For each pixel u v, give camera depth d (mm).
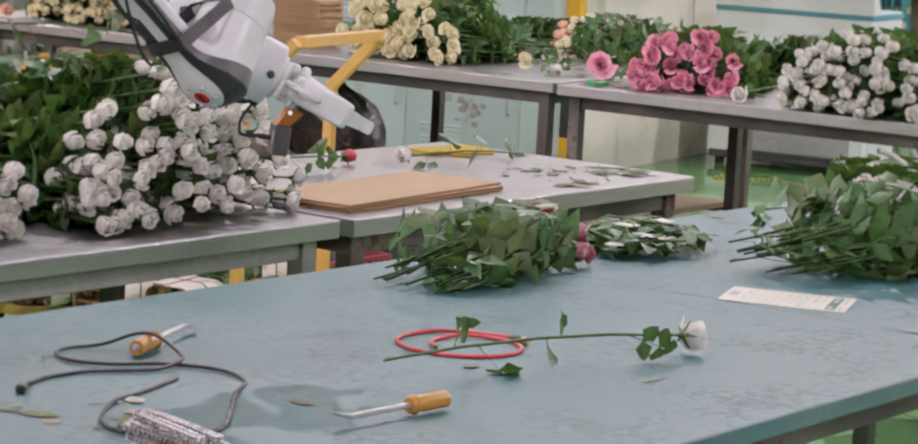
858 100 7291
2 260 4016
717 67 7827
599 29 9116
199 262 4432
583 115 7932
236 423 3054
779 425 3279
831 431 3481
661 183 5553
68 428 2978
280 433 3014
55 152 4369
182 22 3220
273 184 5124
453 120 11847
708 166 12955
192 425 2790
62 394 3159
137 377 3286
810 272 4495
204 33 3268
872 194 4629
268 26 3323
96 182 4304
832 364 3644
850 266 4417
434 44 8364
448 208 4927
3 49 13599
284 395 3227
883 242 4394
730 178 8824
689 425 3185
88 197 4292
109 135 4410
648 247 4507
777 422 3274
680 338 3643
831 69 7338
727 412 3276
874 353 3749
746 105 7535
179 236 4367
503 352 3595
